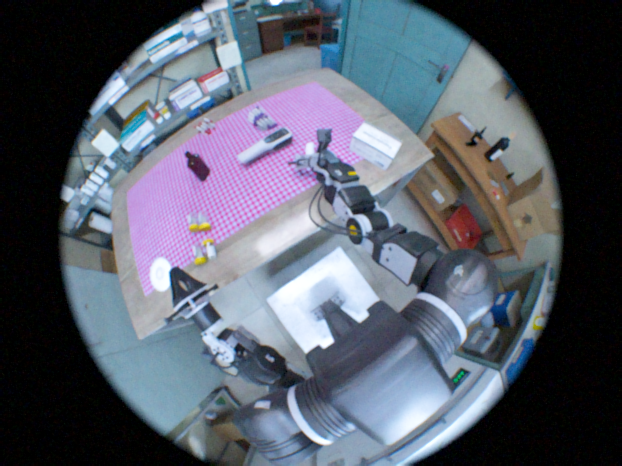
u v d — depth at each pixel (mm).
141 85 565
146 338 640
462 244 1173
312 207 620
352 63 1273
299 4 1696
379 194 1287
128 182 664
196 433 606
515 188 700
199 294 334
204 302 314
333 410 127
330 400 112
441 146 877
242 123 729
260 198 627
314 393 151
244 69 992
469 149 764
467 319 142
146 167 683
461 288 160
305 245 1404
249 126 722
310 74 851
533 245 718
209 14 432
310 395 150
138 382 388
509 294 920
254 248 582
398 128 733
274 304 848
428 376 110
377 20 695
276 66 2133
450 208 1341
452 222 1193
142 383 405
